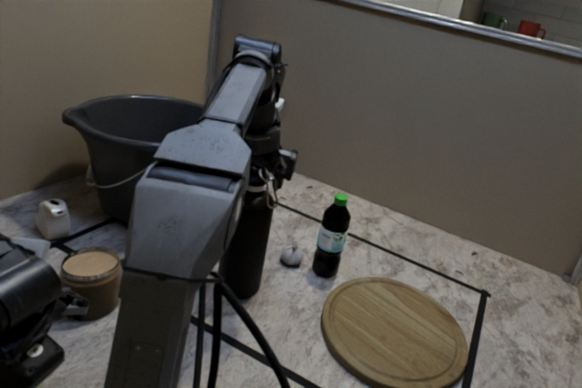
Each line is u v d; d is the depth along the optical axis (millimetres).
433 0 1467
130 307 338
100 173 961
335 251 960
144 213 358
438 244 1250
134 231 350
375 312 900
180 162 395
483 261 1218
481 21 1828
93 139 886
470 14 1672
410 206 1359
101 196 1005
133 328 338
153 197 364
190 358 730
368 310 901
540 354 920
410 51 1226
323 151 1431
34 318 449
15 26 926
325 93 1369
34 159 1054
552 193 1180
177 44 1344
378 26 1243
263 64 556
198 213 364
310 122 1420
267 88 581
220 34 1464
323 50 1331
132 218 358
